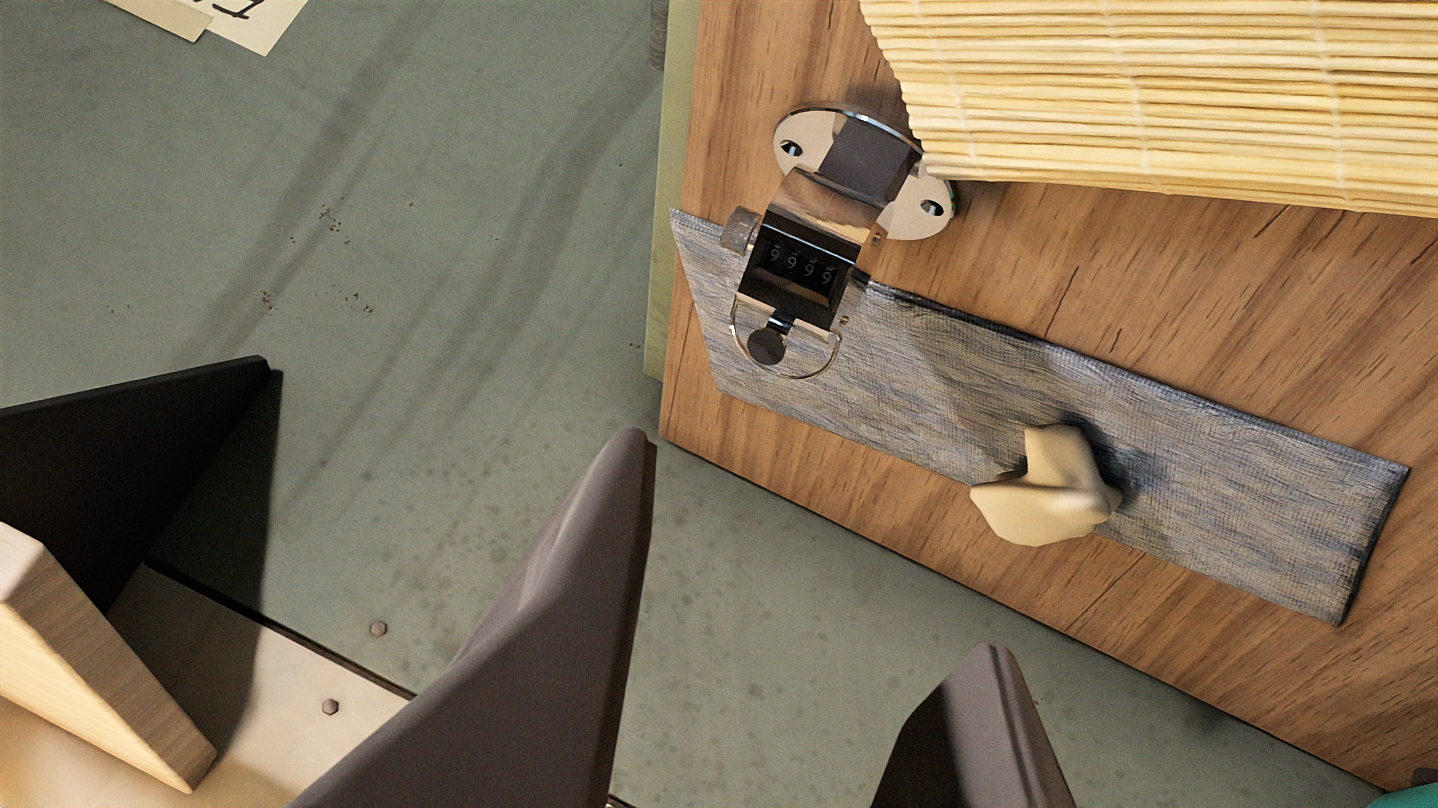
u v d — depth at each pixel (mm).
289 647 782
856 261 516
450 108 899
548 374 844
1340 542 609
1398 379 521
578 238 874
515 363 845
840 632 803
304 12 916
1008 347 602
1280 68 425
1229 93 441
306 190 874
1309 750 784
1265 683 745
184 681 772
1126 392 591
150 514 775
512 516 814
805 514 824
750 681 791
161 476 768
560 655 108
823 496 795
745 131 571
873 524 795
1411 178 432
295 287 852
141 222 860
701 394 762
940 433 682
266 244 861
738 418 765
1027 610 797
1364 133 429
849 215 518
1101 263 541
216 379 775
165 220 862
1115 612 755
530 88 907
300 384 832
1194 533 656
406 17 919
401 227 870
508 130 896
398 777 91
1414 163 429
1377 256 479
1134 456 628
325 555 800
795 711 787
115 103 886
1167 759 790
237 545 799
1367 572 626
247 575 793
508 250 869
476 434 829
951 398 654
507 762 98
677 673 790
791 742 781
